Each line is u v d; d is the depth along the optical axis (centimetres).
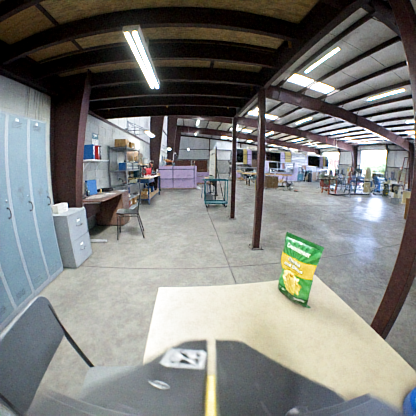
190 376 5.1
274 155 2424.1
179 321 58.4
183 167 1035.3
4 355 24.0
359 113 1019.0
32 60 141.8
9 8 51.6
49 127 217.2
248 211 546.2
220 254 275.4
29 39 105.1
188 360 6.3
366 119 1041.9
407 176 1245.8
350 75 646.2
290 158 2204.9
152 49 180.1
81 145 240.4
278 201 717.3
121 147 445.4
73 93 219.8
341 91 824.7
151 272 220.8
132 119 676.8
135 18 120.7
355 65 560.9
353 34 396.0
